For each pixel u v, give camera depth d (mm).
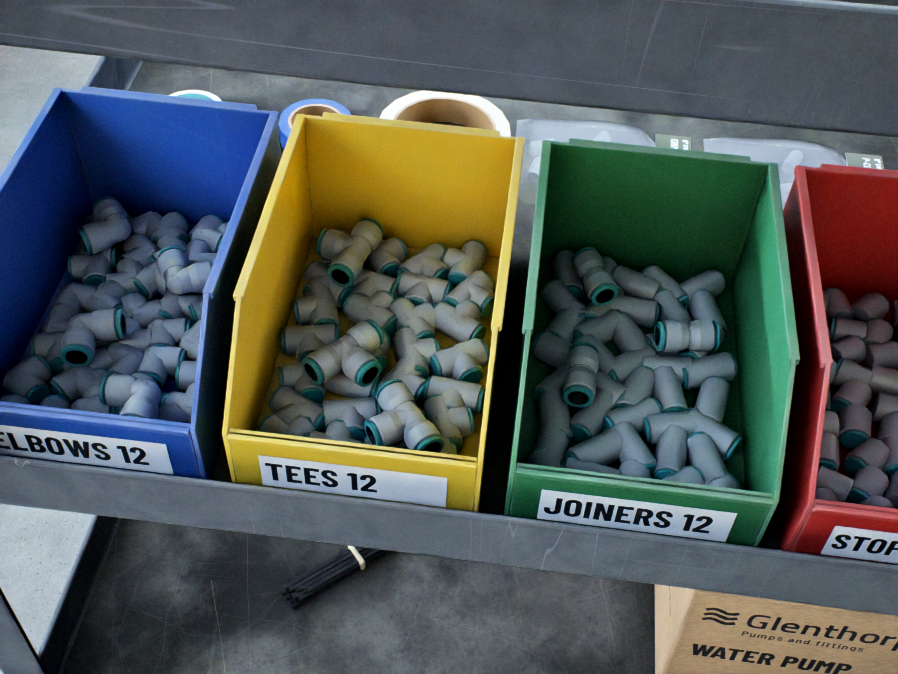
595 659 926
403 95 908
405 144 717
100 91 719
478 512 643
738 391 708
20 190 678
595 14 358
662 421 665
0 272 664
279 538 992
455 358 694
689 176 708
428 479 614
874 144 887
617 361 696
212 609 944
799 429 623
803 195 676
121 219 739
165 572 966
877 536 603
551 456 645
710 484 638
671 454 649
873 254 739
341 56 381
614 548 596
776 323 629
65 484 615
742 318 724
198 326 702
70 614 916
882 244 732
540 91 382
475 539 607
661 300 735
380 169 735
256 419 674
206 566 971
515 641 934
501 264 626
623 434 658
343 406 664
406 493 628
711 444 656
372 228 740
